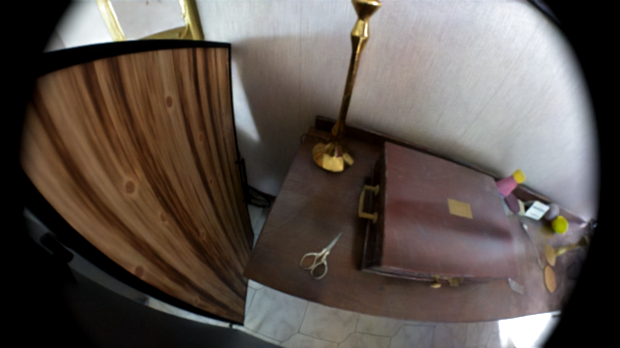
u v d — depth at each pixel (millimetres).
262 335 740
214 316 348
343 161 446
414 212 280
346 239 348
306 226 362
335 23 306
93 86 84
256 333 744
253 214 1200
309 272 306
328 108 507
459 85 306
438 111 383
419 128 448
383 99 423
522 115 262
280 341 727
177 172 260
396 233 257
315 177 437
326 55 376
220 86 406
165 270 205
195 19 333
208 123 370
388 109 441
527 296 212
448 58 273
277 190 1110
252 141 763
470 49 234
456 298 257
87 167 91
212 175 420
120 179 135
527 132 281
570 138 194
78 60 58
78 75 65
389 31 283
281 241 340
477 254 225
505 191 347
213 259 409
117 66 105
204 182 373
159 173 210
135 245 151
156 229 198
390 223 268
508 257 212
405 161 351
